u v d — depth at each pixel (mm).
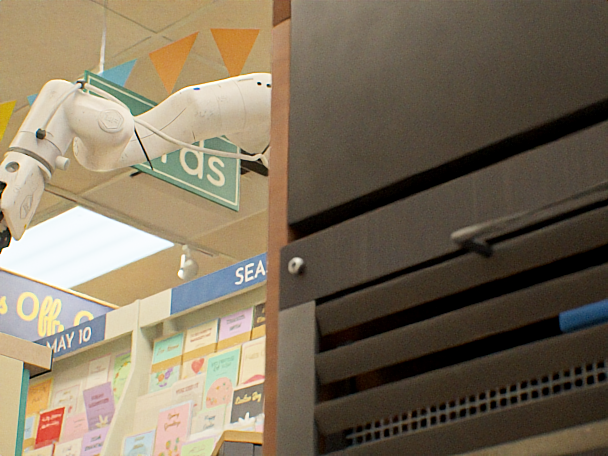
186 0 4991
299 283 900
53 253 6866
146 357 4505
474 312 796
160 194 6317
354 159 909
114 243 6757
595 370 785
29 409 4861
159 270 7084
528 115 821
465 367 789
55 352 4780
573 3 823
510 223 767
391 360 835
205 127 2325
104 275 7077
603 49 798
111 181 6210
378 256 860
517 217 762
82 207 6398
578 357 745
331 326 876
